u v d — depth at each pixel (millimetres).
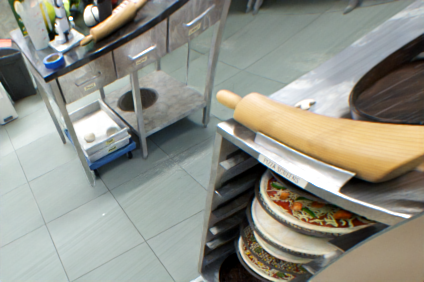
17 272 1758
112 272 1587
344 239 522
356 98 559
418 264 274
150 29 1409
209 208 874
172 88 2141
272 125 522
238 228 1064
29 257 1805
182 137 2128
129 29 1388
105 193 1980
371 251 289
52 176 2244
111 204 1902
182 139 2114
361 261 302
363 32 2205
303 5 2620
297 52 2330
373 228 526
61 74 1353
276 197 717
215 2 1493
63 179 2188
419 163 423
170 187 1860
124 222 1781
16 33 1758
